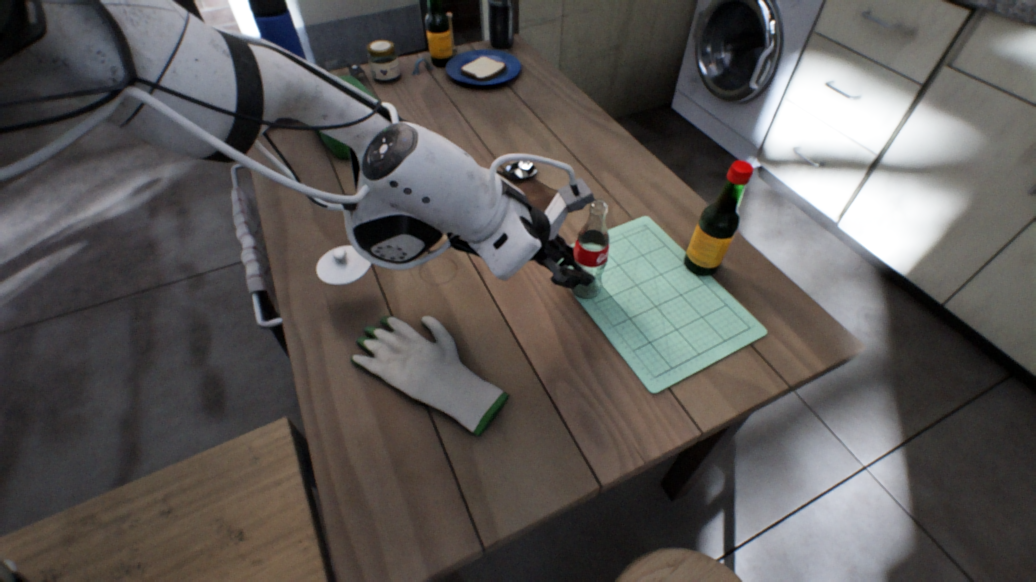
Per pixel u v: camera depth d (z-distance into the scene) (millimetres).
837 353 710
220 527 568
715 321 741
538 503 572
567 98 1169
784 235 1949
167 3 371
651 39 2254
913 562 1200
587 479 590
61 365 1534
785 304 768
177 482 600
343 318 742
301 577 536
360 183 576
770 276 806
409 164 474
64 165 2198
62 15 319
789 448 1383
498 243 556
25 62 316
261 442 634
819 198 1863
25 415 1425
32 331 1615
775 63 1898
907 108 1494
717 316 747
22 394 1468
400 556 534
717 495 1298
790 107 1845
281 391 1483
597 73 2252
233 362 1547
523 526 556
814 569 1188
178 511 578
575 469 598
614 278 795
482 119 1106
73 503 1269
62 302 1695
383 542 543
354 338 718
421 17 2879
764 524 1253
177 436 1388
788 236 1946
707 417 643
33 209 2005
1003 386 1519
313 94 501
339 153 986
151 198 2057
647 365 690
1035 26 1180
